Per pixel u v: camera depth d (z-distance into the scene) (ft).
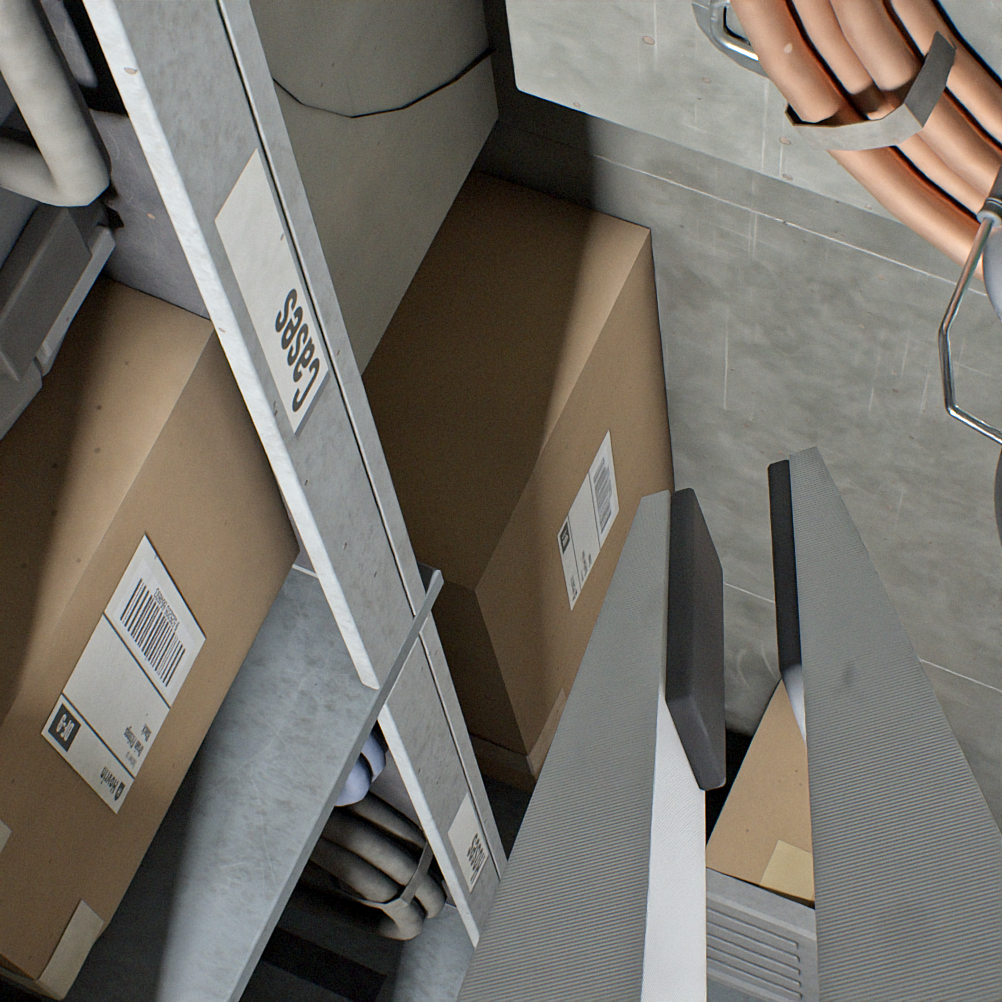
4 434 2.557
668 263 4.832
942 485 5.208
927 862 0.416
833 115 2.321
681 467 5.793
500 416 4.577
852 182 2.684
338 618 3.233
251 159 2.257
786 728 6.787
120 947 3.377
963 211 2.433
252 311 2.415
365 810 4.857
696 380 5.292
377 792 4.858
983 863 0.409
